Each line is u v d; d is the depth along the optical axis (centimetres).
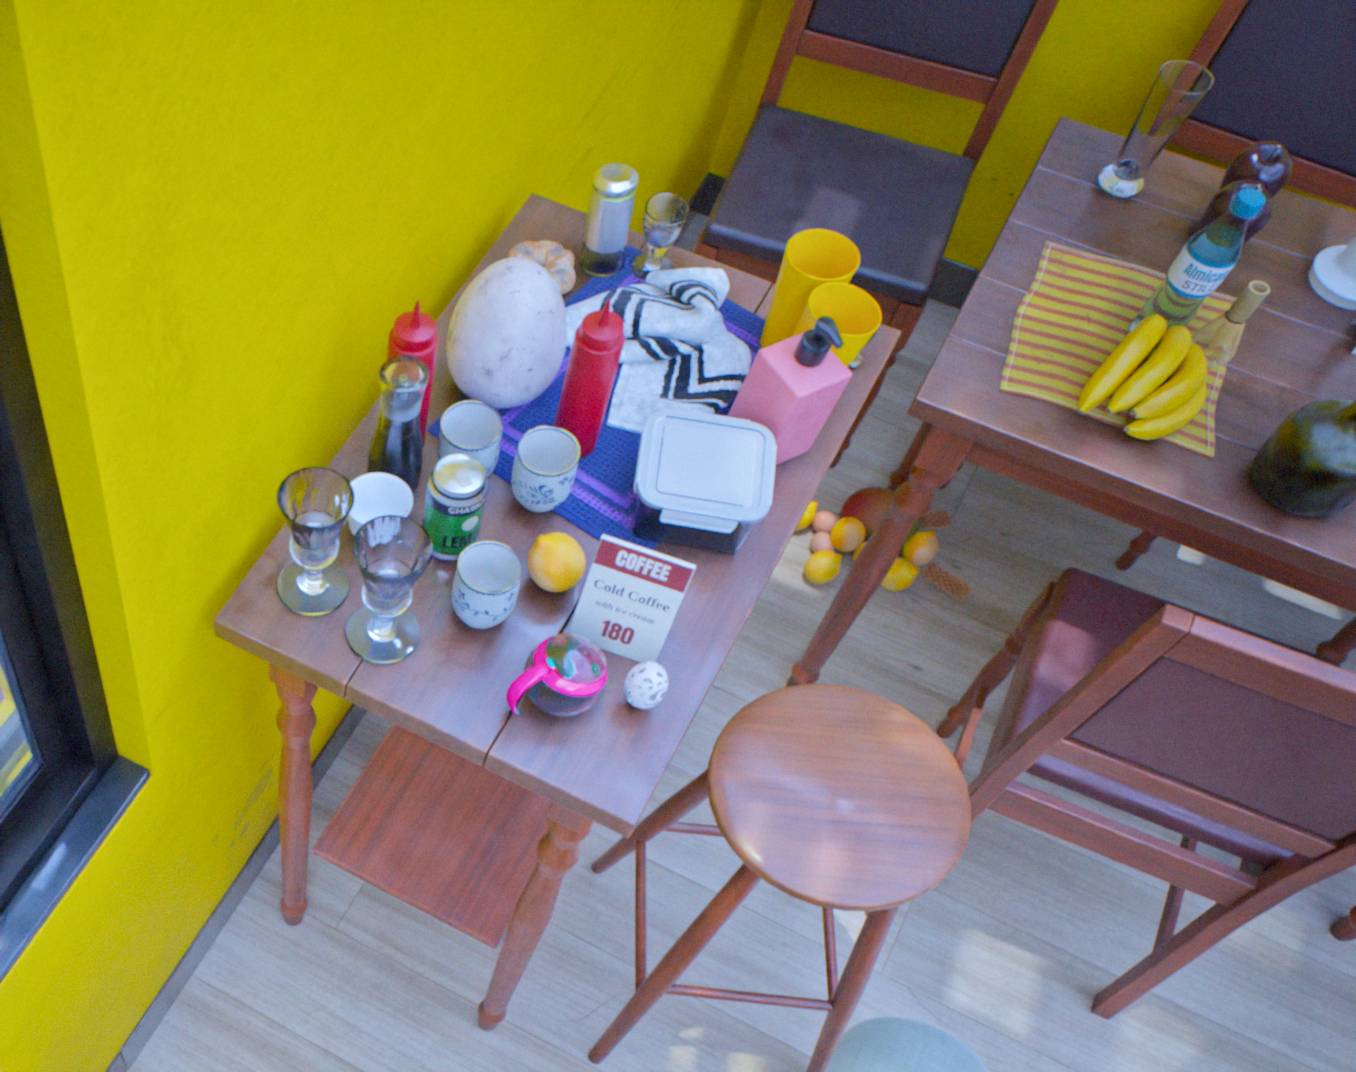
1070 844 236.5
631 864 236.0
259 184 118.8
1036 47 246.8
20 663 140.2
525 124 174.3
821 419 153.8
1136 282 190.4
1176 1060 219.1
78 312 103.0
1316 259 189.6
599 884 234.4
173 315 116.2
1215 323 180.0
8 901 157.8
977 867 234.8
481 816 206.6
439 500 144.3
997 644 255.1
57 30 85.6
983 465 190.9
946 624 257.2
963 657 253.9
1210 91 227.6
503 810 207.0
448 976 227.3
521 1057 220.9
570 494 157.0
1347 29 212.6
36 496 120.1
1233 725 161.4
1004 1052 220.1
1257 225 186.3
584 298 170.8
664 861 236.1
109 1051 207.4
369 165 137.5
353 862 203.5
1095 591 203.9
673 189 274.9
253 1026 223.9
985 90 239.7
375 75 128.9
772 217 240.6
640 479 148.7
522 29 157.4
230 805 202.2
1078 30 241.3
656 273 169.4
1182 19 232.0
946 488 271.7
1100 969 226.2
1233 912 191.3
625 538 154.1
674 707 144.3
